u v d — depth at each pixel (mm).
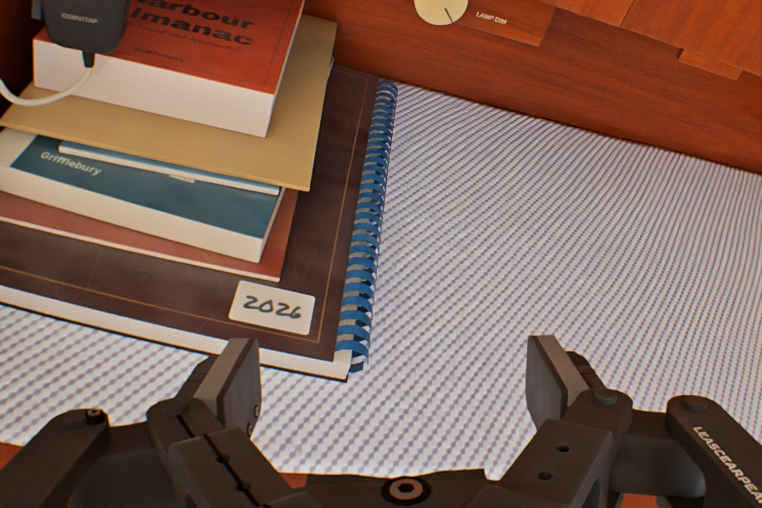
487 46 714
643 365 510
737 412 506
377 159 545
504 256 551
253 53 464
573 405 129
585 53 744
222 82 421
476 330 471
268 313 384
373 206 497
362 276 434
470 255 535
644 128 834
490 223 580
